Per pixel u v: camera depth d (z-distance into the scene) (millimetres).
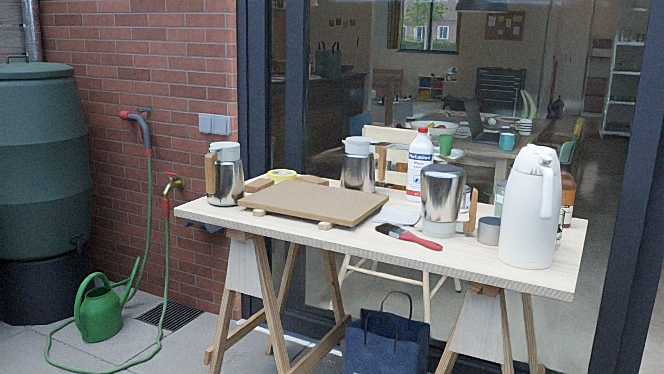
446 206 1537
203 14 2349
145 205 2780
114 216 2909
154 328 2584
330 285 2161
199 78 2438
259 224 1651
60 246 2544
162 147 2635
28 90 2307
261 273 1761
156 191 2721
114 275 3023
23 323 2557
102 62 2691
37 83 2329
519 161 1355
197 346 2447
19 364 2260
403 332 2087
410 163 1884
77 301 2355
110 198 2891
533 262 1369
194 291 2761
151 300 2850
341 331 2143
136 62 2588
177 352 2396
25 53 2870
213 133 2459
